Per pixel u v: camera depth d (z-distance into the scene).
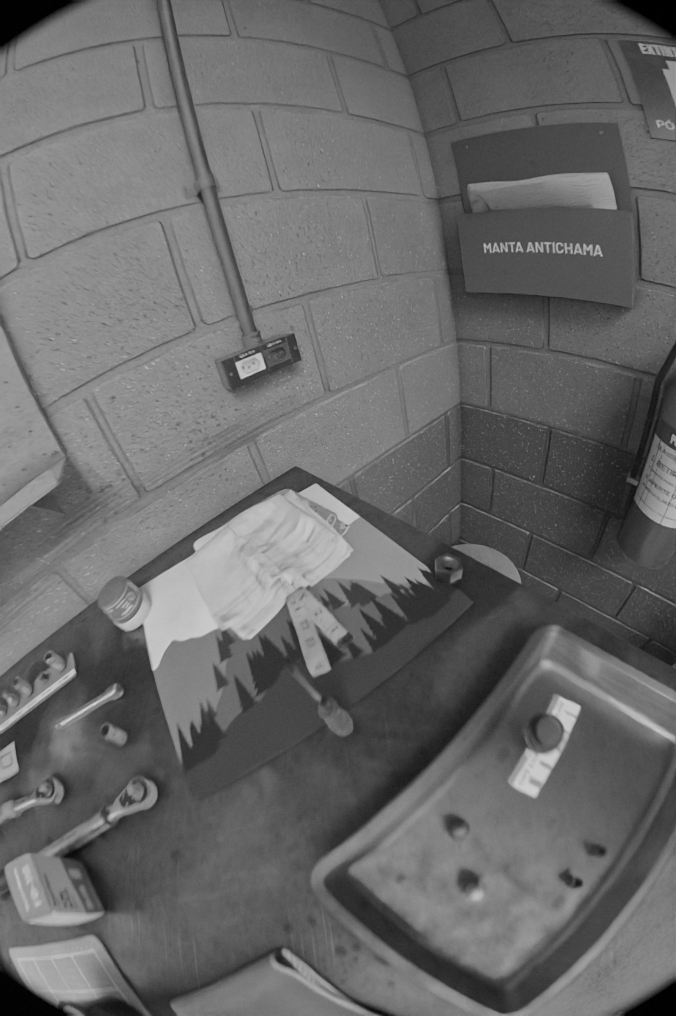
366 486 0.813
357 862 0.159
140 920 0.099
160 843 0.174
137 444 0.431
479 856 0.145
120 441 0.411
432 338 0.766
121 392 0.386
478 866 0.139
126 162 0.223
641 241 0.331
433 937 0.096
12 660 0.357
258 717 0.275
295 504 0.477
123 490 0.440
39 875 0.077
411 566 0.386
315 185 0.412
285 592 0.364
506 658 0.275
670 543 0.483
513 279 0.566
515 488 0.973
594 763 0.171
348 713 0.269
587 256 0.413
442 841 0.163
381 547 0.421
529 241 0.481
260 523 0.448
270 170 0.357
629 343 0.484
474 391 0.895
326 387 0.626
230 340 0.463
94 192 0.223
